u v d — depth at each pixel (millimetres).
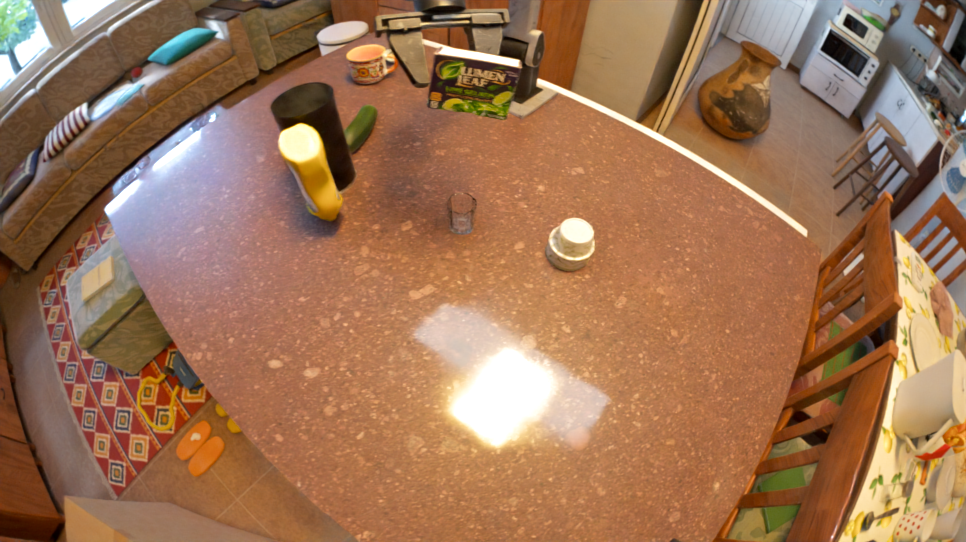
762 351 534
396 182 699
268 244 625
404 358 532
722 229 665
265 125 799
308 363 522
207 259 607
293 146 484
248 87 2117
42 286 1298
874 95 2057
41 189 1187
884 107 1805
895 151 1165
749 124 1687
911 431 339
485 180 704
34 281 1316
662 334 554
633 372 524
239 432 1079
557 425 486
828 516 250
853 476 256
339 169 639
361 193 685
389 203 673
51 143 1194
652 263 620
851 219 1672
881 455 368
